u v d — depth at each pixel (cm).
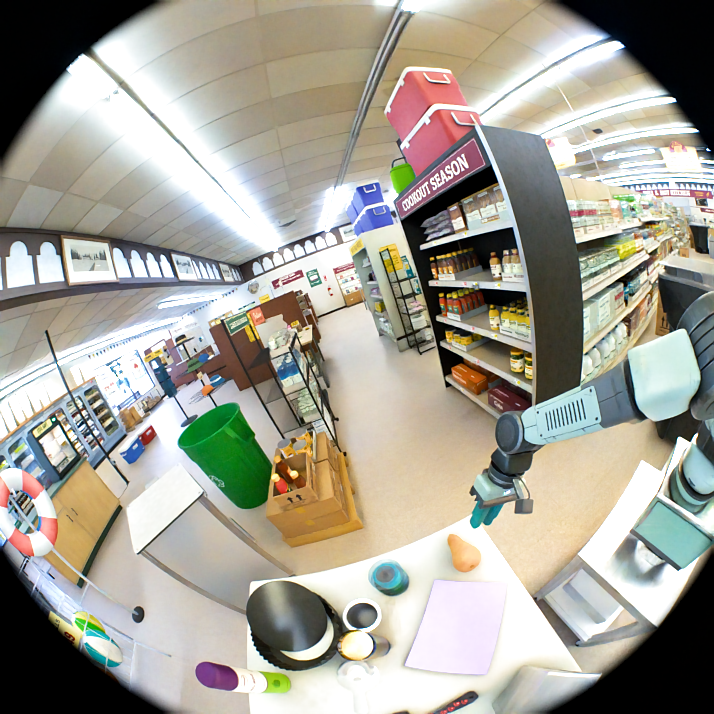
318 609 34.8
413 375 289.6
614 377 15.2
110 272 217.5
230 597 64.9
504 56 88.5
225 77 91.9
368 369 354.8
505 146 67.3
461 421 185.1
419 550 46.9
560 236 84.1
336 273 1034.7
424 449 173.1
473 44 81.8
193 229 392.6
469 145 75.3
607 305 121.3
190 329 885.6
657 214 130.8
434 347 336.4
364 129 275.5
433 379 263.8
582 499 77.5
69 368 343.4
